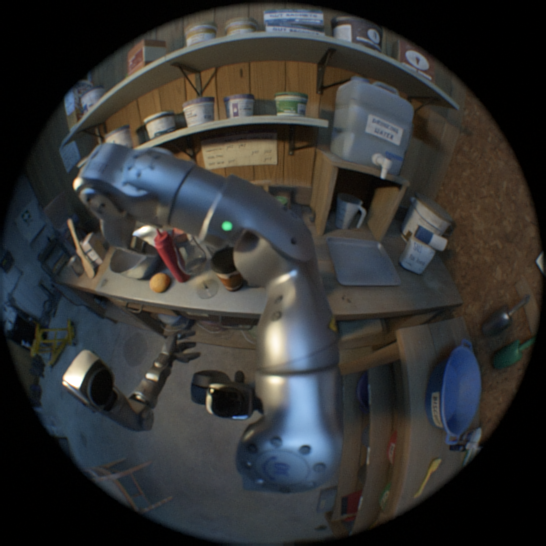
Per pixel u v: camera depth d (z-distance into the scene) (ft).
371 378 1.881
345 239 1.877
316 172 1.913
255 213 0.375
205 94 1.101
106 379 0.354
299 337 0.317
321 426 0.214
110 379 0.382
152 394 0.807
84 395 0.197
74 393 0.171
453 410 0.555
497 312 0.575
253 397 1.223
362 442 1.730
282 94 0.829
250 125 1.556
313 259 0.491
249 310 1.377
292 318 0.341
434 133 0.943
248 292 1.489
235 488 1.359
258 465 0.175
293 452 0.182
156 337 3.778
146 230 1.726
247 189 0.380
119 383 2.667
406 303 1.364
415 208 1.641
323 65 0.725
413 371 1.060
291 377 0.281
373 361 1.897
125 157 0.226
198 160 1.943
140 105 0.936
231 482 1.482
